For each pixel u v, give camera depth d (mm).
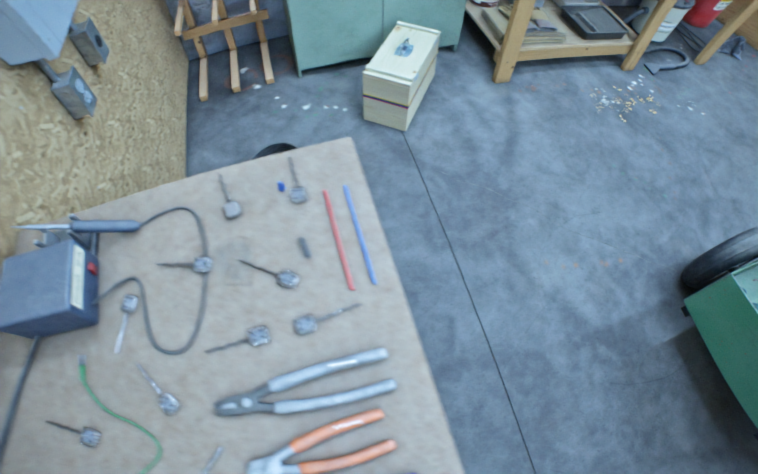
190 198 568
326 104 1871
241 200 567
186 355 462
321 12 1632
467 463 1172
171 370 452
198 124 1821
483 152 1746
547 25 1769
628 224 1589
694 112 1958
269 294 503
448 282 1466
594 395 1264
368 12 1700
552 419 1232
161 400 428
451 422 1237
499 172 1697
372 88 1629
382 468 408
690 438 1171
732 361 975
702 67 2178
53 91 695
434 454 416
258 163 597
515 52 1785
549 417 1236
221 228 545
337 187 578
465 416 1246
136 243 533
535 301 1432
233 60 1990
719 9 2273
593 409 1241
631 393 1260
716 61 2222
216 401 430
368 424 432
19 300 408
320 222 551
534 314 1409
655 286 1455
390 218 1586
